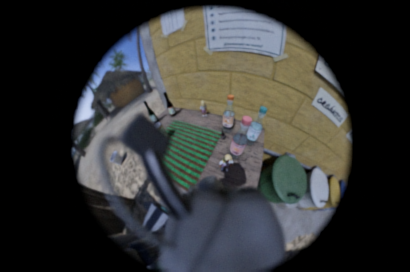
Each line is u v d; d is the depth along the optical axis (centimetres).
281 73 21.6
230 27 12.2
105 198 32.6
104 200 28.5
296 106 28.7
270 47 14.2
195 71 40.2
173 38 20.5
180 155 42.2
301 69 13.4
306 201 32.9
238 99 46.0
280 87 27.4
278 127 45.7
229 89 43.2
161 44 23.8
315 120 24.5
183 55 31.5
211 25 12.7
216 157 41.2
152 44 22.6
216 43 21.8
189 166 38.4
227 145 45.1
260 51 18.1
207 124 56.3
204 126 55.3
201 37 19.9
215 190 6.5
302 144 41.4
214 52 26.8
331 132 18.1
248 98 42.3
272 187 44.6
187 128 54.3
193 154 42.3
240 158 40.0
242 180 33.4
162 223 25.2
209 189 6.3
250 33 12.2
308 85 16.3
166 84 56.1
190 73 42.4
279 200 39.4
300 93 22.4
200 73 40.5
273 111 39.9
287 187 37.6
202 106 54.7
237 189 6.2
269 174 52.4
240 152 34.3
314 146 34.4
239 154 35.9
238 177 34.4
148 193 91.5
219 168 37.6
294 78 19.2
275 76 24.6
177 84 53.3
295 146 46.9
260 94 36.7
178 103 71.3
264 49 16.4
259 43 14.9
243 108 49.5
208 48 25.3
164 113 71.9
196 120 59.9
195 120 60.0
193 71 40.6
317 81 11.0
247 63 26.3
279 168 46.9
